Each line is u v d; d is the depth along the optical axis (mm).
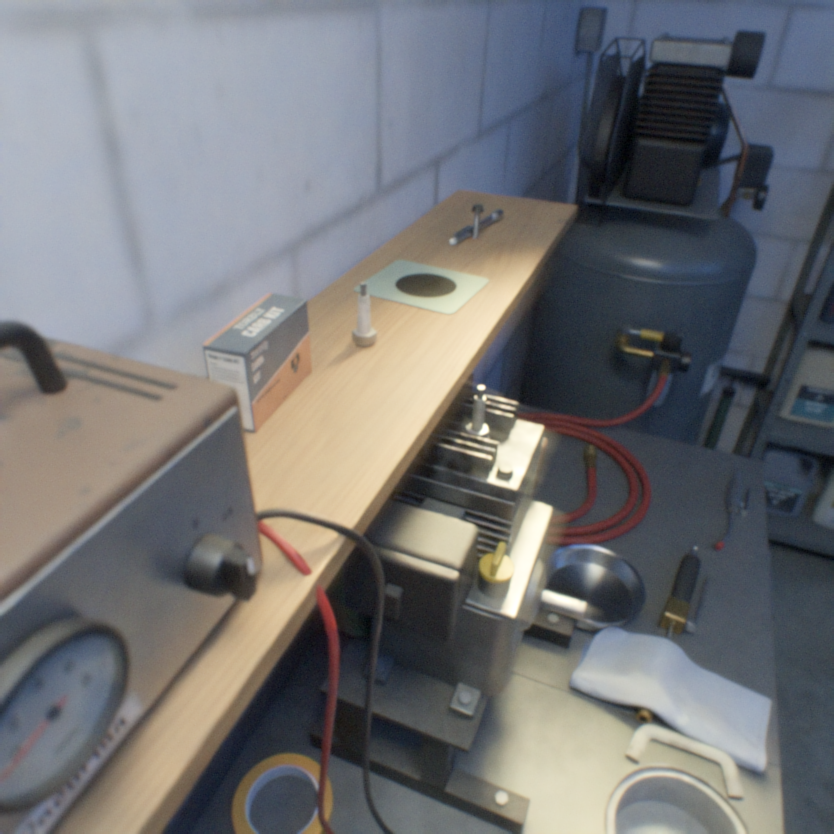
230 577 295
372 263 784
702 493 1188
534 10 1259
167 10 429
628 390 1601
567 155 1978
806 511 2291
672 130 1333
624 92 1254
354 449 479
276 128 574
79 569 232
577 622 912
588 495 1154
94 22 381
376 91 732
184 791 289
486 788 715
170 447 268
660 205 1397
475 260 802
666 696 809
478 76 1044
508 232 894
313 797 729
